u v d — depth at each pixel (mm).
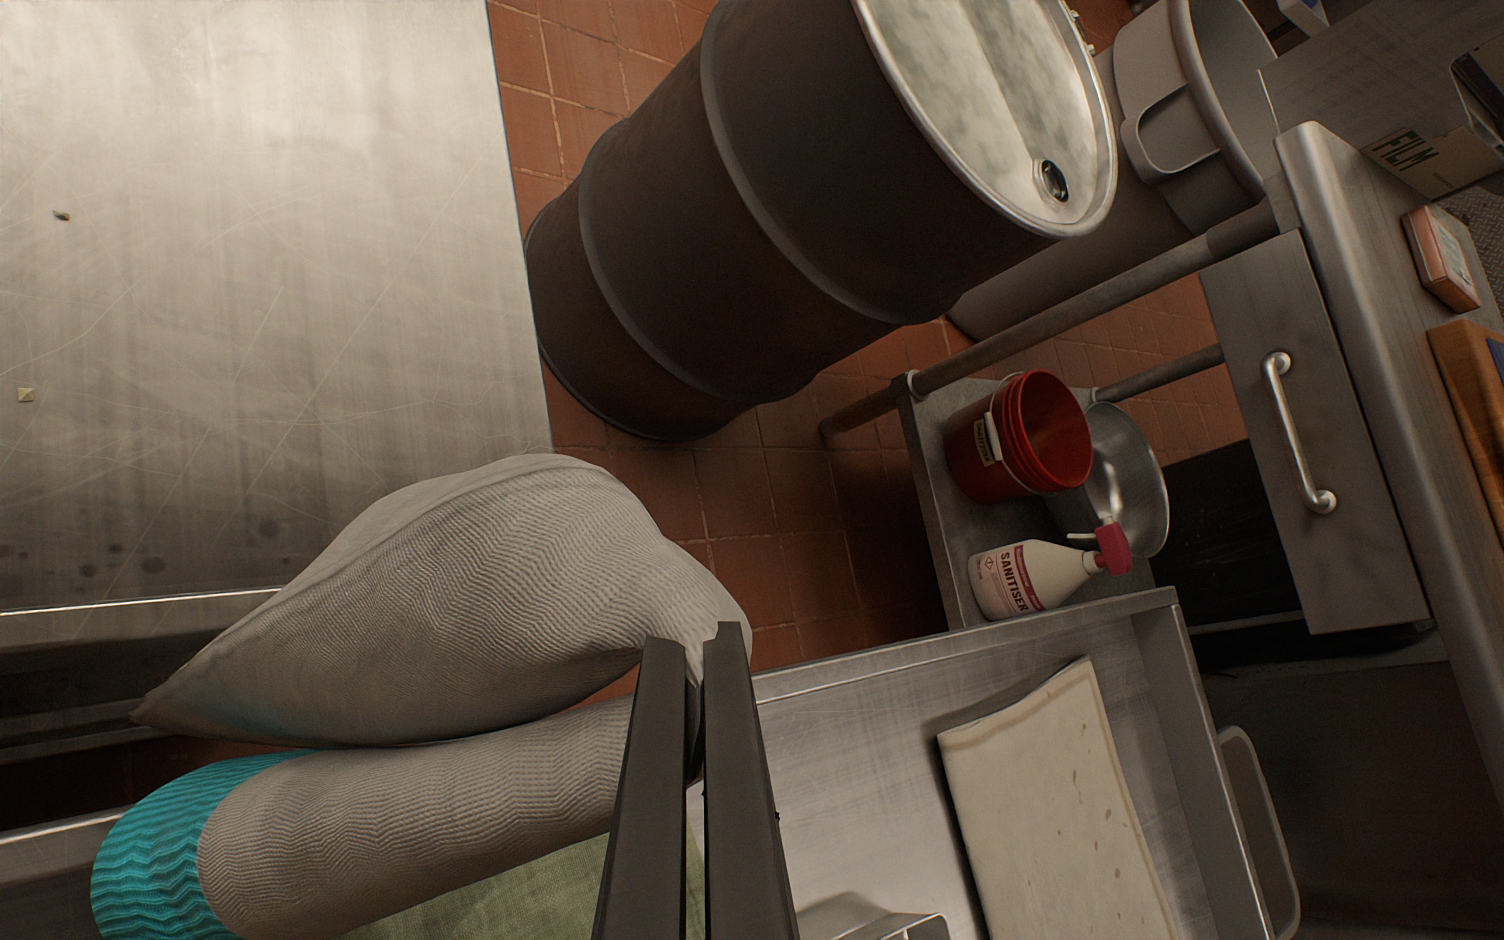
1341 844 1663
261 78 309
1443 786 1543
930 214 914
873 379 1849
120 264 266
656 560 111
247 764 184
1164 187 1648
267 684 162
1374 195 1110
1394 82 1098
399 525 139
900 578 1730
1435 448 955
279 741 228
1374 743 1620
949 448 1518
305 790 147
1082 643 551
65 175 263
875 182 903
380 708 142
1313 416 1028
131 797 903
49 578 235
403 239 327
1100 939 471
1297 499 1042
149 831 170
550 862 301
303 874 139
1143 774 554
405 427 307
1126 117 1644
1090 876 480
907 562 1758
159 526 254
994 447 1422
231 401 275
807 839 378
